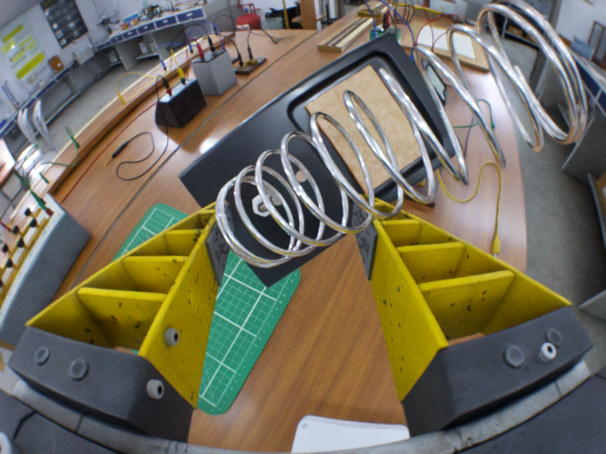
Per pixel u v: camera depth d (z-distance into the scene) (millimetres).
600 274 842
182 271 58
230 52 808
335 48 677
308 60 669
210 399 252
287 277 326
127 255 65
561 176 1263
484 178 372
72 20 2772
